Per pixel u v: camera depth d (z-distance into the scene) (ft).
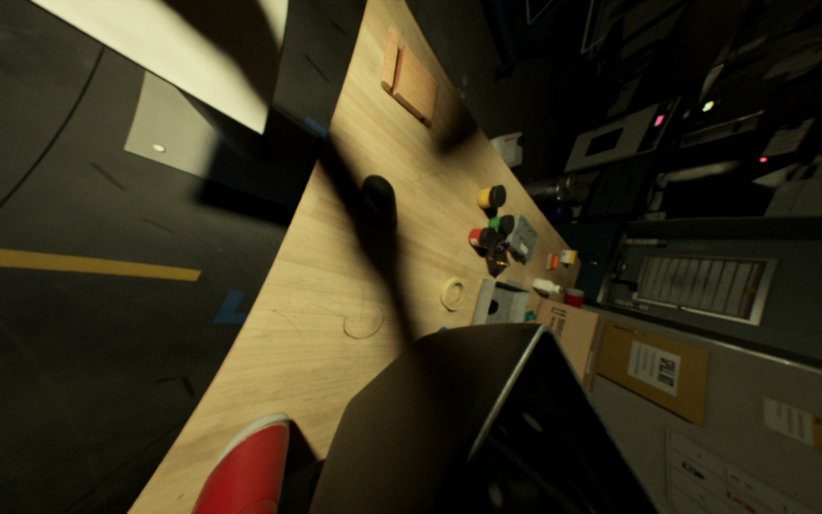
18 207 2.206
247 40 1.047
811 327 5.430
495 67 5.765
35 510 2.586
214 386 0.895
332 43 3.309
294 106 3.084
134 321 2.561
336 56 3.354
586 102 10.038
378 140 1.164
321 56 3.235
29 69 2.188
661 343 6.106
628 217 6.600
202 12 0.978
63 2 0.846
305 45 3.114
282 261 0.955
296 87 3.081
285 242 0.951
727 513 5.748
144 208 2.468
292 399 1.083
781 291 5.693
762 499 5.574
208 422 0.910
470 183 1.741
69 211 2.294
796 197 6.339
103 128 2.328
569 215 9.080
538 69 7.089
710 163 7.339
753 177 6.777
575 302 3.782
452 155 1.555
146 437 2.809
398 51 1.157
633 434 6.629
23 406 2.400
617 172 7.172
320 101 3.272
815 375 5.549
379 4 1.091
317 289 1.069
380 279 1.306
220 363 3.009
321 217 1.030
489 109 5.899
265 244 3.067
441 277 1.682
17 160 2.185
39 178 2.225
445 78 1.406
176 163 2.510
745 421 5.789
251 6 1.054
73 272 2.348
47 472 2.553
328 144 1.007
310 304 1.059
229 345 3.024
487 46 5.443
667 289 6.592
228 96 1.020
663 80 7.379
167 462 0.875
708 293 6.183
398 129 1.235
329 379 1.189
